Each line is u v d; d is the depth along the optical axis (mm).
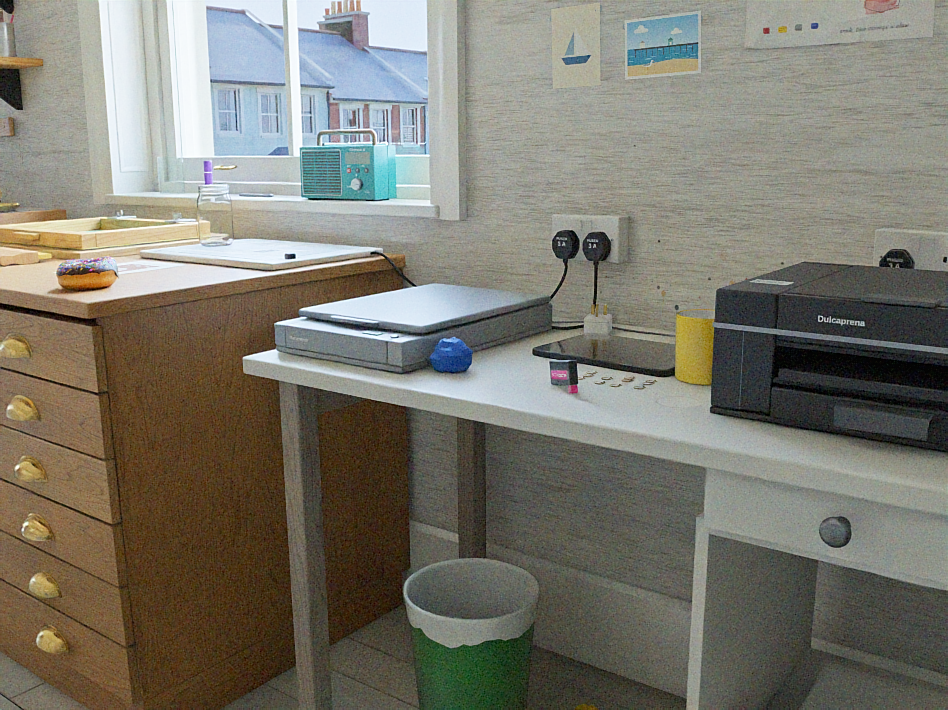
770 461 1017
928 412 1010
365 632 2119
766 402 1133
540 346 1534
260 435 1809
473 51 1897
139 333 1565
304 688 1659
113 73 2669
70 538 1667
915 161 1440
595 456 1898
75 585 1689
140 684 1653
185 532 1692
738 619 1279
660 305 1750
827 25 1479
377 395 1359
